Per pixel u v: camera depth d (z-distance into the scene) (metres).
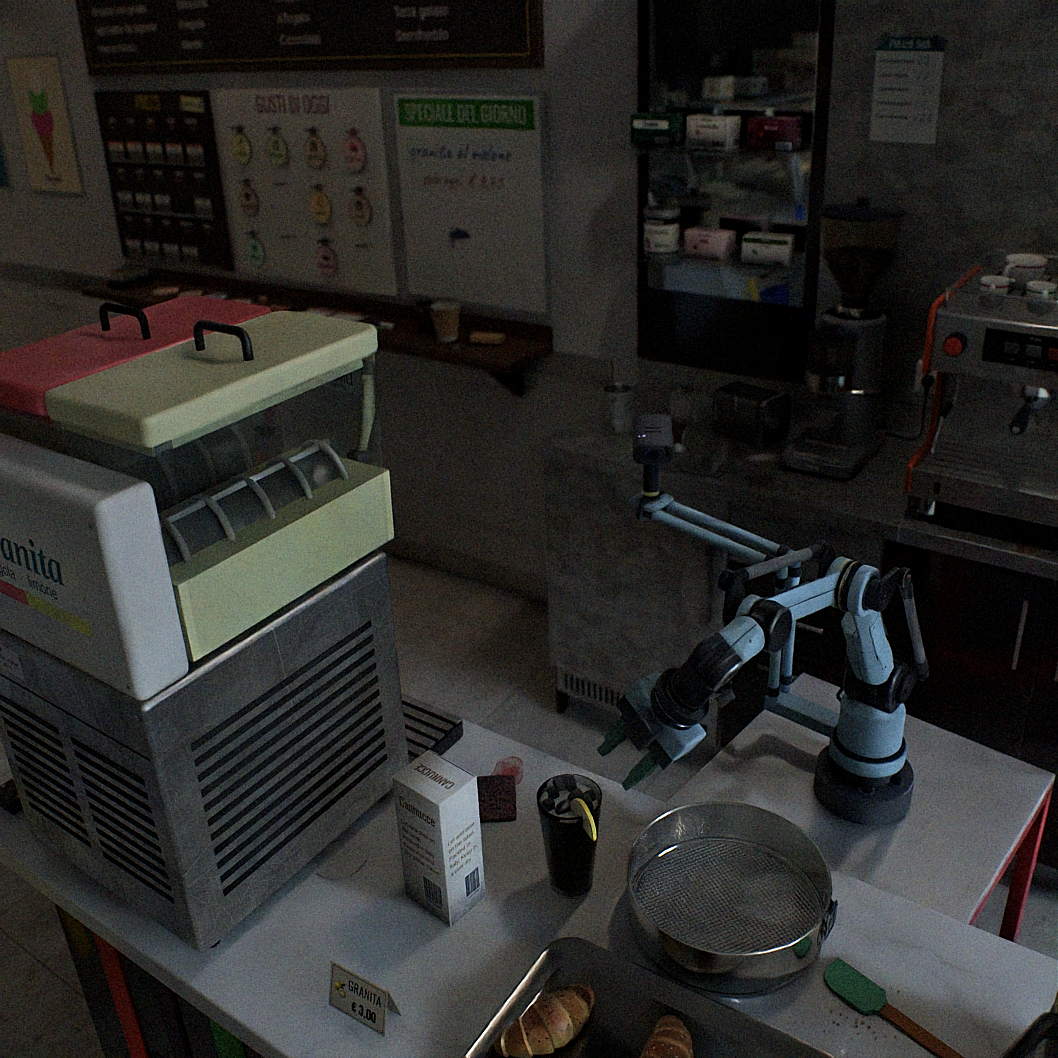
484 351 3.437
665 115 2.814
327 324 1.373
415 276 3.720
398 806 1.370
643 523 2.844
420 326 3.638
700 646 1.175
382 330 3.709
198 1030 1.642
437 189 3.521
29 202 4.987
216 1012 1.299
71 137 4.599
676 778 3.060
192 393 1.150
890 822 1.640
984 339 2.215
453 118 3.377
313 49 3.590
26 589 1.219
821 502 2.530
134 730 1.190
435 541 4.199
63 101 4.539
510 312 3.564
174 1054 1.733
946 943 1.326
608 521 2.911
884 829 1.628
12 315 5.457
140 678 1.149
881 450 2.796
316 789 1.441
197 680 1.218
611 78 3.035
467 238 3.525
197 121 4.070
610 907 1.410
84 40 4.269
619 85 3.028
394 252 3.764
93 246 4.812
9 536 1.194
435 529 4.174
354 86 3.590
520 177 3.315
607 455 2.838
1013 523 2.393
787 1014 1.246
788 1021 1.237
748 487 2.622
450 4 3.212
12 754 1.446
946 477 2.338
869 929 1.354
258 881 1.379
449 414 3.901
